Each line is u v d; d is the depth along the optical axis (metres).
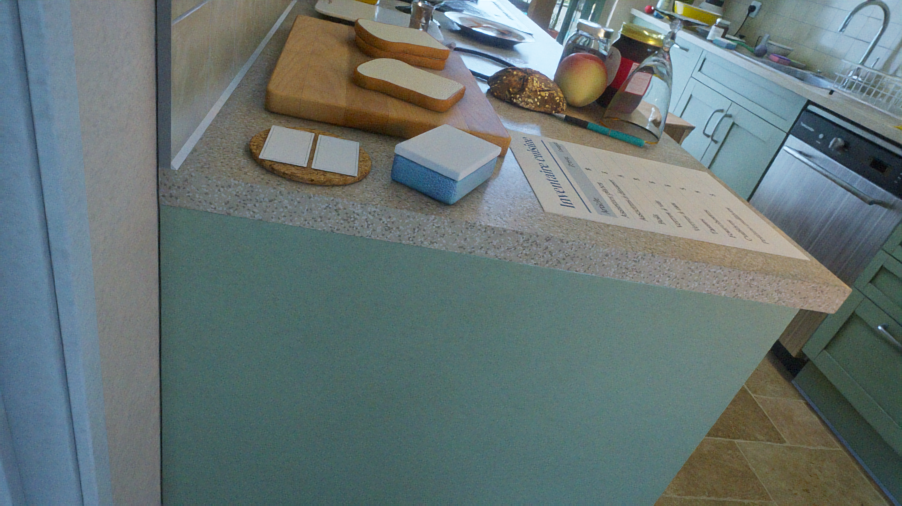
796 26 2.945
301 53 0.638
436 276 0.467
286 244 0.434
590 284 0.491
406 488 0.623
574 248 0.467
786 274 0.520
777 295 0.524
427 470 0.610
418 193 0.461
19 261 0.249
